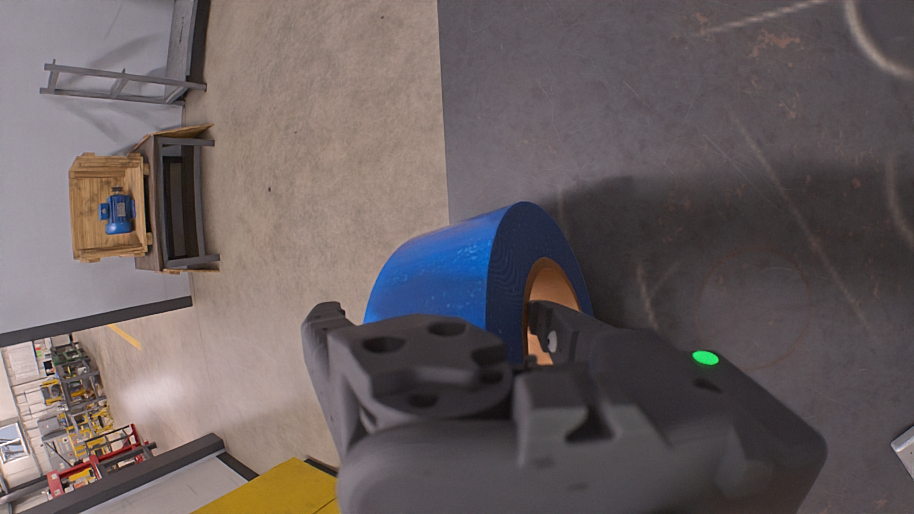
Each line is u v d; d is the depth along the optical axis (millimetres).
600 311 208
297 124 1586
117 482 1726
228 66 1870
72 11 1434
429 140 1267
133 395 4100
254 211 1813
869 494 130
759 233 161
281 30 1605
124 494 1737
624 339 53
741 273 168
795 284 153
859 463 134
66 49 1456
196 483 2047
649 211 189
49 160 1474
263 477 1587
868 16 112
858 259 134
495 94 223
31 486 6787
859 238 133
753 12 144
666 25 169
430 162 1275
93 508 1536
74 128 1586
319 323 94
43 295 1467
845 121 130
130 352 3747
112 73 1473
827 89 132
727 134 163
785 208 153
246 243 1882
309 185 1579
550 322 114
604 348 51
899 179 118
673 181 181
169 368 2897
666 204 184
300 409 1827
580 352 91
